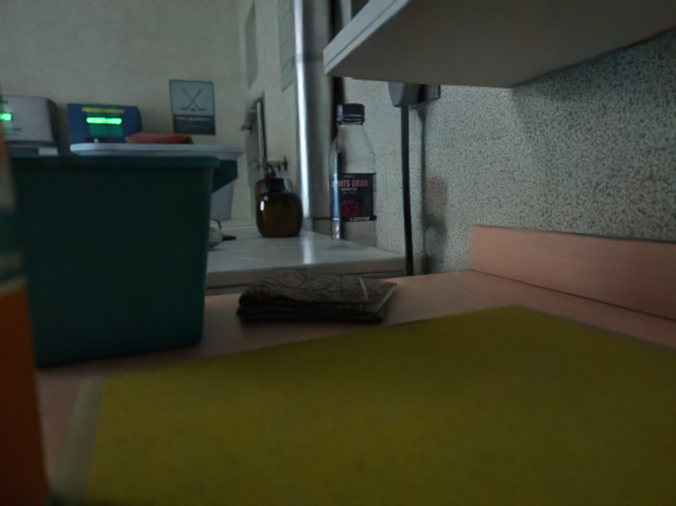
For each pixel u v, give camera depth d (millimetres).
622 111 390
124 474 164
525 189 504
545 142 472
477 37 338
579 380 231
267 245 754
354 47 356
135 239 282
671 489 149
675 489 149
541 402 209
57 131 2259
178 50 2426
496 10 288
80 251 273
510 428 187
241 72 2548
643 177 377
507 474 157
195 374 252
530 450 171
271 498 148
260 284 386
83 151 1339
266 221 870
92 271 278
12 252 122
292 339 323
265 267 531
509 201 530
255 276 526
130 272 286
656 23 324
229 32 2503
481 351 275
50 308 275
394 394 220
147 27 2365
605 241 391
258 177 2102
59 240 268
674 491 148
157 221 284
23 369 125
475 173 587
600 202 416
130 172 272
